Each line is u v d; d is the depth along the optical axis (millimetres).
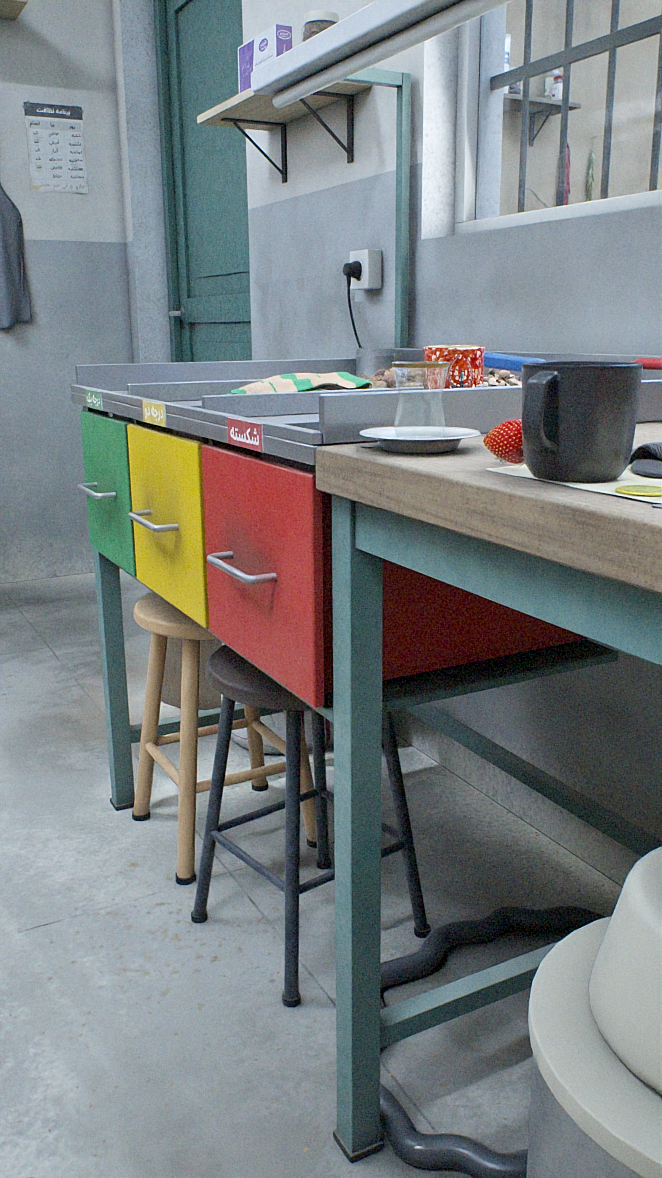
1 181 3507
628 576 606
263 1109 1245
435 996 1200
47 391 3750
